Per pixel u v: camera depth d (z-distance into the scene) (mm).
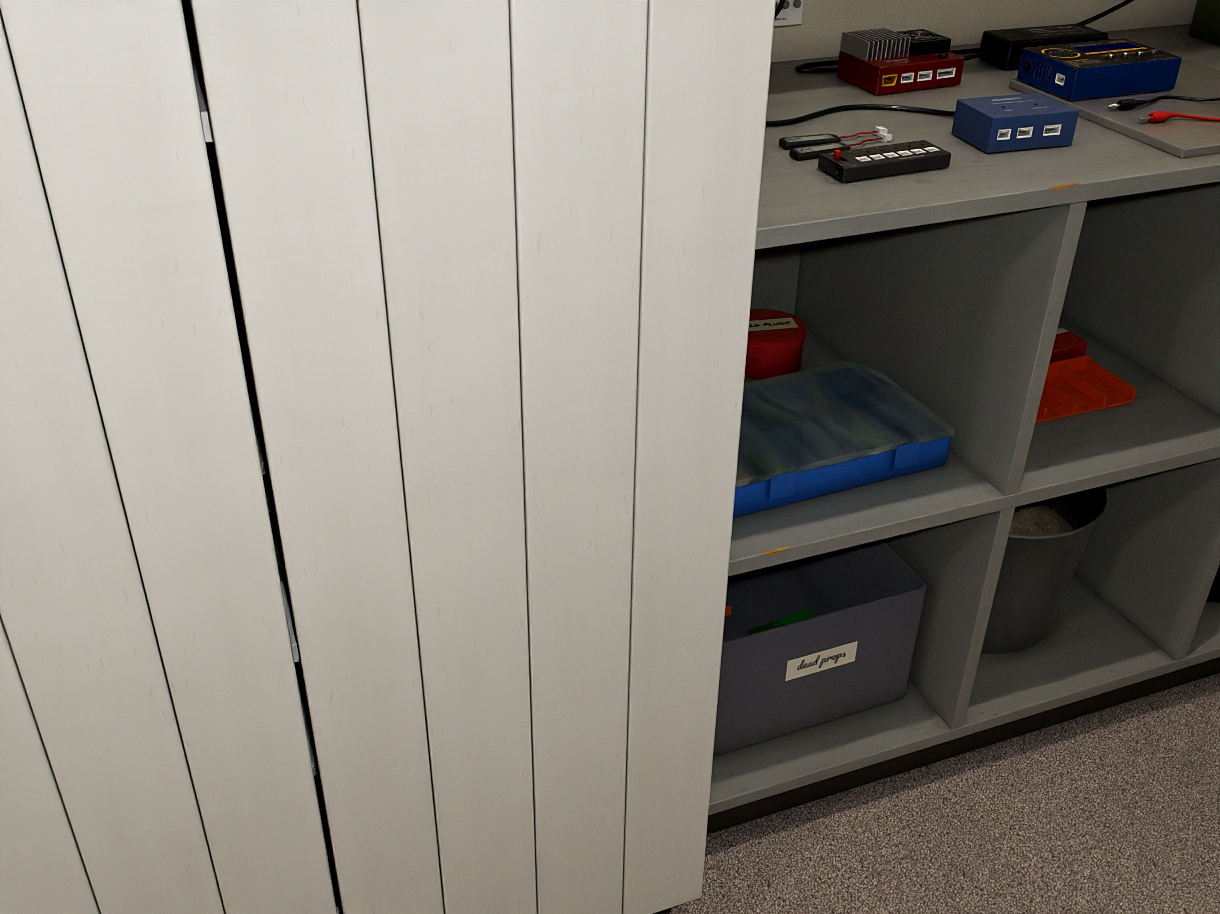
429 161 712
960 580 1319
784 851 1354
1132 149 1123
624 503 903
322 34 653
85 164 642
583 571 922
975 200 1008
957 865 1342
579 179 754
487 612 907
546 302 790
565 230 768
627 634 975
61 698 807
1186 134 1135
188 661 829
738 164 791
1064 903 1301
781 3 1254
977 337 1211
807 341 1504
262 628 838
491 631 918
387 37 667
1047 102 1131
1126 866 1344
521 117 719
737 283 839
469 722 959
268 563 813
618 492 895
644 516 917
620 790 1071
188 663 830
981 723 1409
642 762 1063
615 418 859
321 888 993
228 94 651
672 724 1052
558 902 1120
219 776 892
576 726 1008
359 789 952
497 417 821
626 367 840
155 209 668
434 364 782
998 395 1197
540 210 755
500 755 991
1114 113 1190
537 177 743
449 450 821
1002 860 1348
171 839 906
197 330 712
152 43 625
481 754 983
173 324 705
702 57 743
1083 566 1628
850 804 1413
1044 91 1253
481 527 864
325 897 1000
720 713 1315
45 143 630
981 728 1415
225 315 714
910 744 1377
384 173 705
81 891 899
